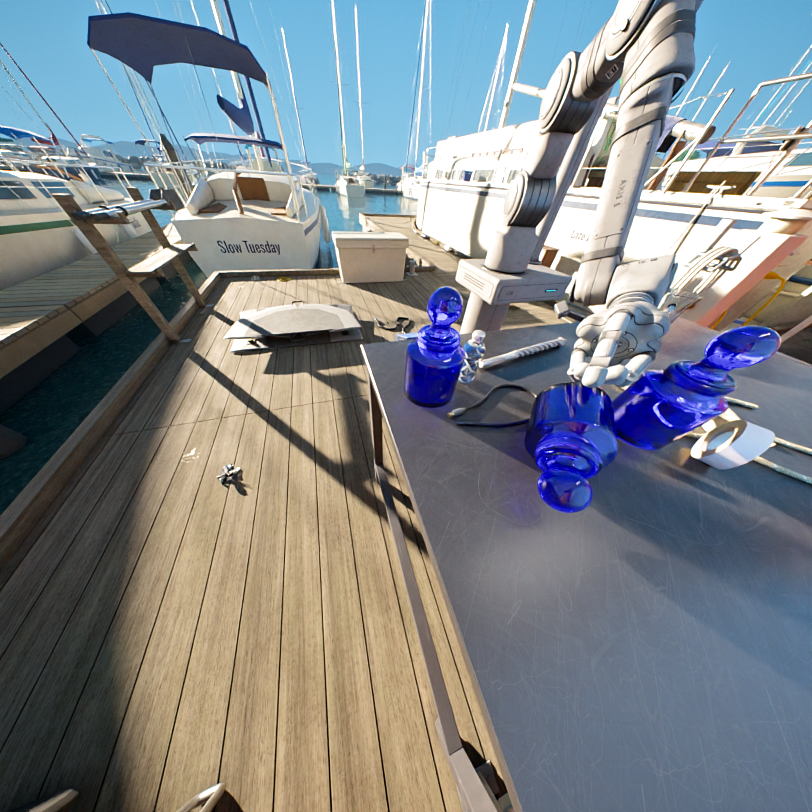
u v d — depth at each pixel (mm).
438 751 629
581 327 386
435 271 3975
